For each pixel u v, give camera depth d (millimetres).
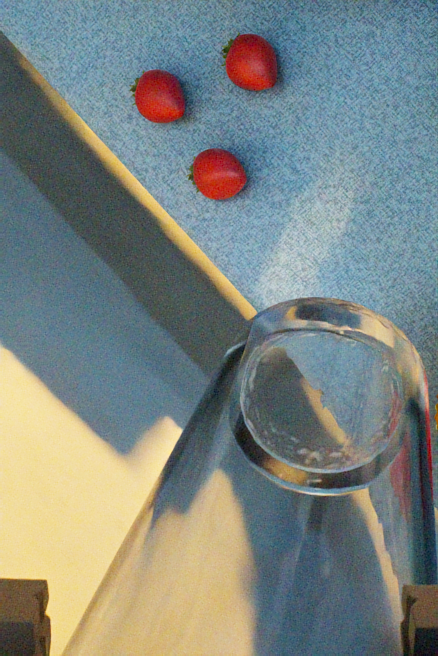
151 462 584
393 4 517
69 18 565
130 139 571
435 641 216
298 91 540
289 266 563
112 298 668
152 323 683
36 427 535
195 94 555
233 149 556
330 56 531
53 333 598
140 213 773
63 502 513
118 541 522
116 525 529
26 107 755
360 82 530
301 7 529
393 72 524
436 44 516
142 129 568
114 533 524
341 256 554
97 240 702
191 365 683
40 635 230
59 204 698
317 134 542
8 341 564
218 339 732
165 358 666
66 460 535
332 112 537
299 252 559
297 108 542
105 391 597
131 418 598
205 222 570
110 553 513
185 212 572
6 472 498
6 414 525
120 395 605
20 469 506
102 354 619
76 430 556
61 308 620
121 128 571
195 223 572
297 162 548
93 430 566
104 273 681
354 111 534
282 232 559
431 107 523
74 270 658
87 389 586
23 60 801
